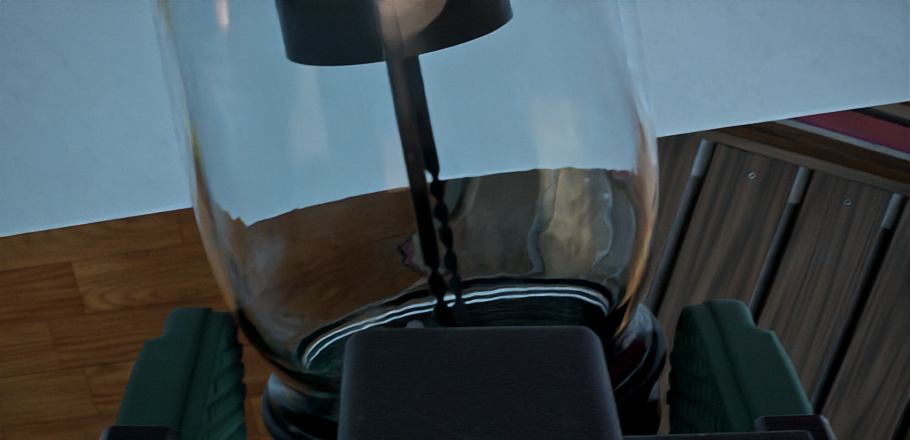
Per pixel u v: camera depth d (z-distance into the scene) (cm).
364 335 17.8
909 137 104.0
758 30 45.5
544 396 16.5
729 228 99.3
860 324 101.6
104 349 135.3
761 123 96.4
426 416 16.1
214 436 22.1
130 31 46.4
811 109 46.4
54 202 48.7
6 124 47.7
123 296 133.1
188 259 131.4
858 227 98.8
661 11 45.4
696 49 45.8
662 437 19.6
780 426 20.7
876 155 97.1
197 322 23.9
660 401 26.7
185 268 131.8
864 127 102.9
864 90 46.1
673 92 46.4
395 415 16.1
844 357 102.7
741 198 98.4
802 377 103.4
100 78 47.0
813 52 45.7
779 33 45.5
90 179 48.4
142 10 46.1
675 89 46.3
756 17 45.3
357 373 17.0
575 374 16.9
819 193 98.0
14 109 47.5
